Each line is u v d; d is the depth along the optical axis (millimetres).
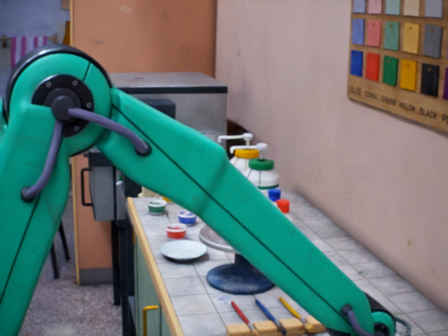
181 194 465
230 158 3254
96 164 2655
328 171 2051
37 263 437
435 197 1440
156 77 2964
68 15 5550
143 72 3176
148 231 1888
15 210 424
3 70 5593
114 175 2758
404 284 1550
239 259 1535
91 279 3609
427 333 1300
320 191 2120
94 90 430
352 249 1784
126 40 3365
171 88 2672
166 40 3417
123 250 2792
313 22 2126
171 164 458
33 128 417
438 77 1387
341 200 1958
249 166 2001
